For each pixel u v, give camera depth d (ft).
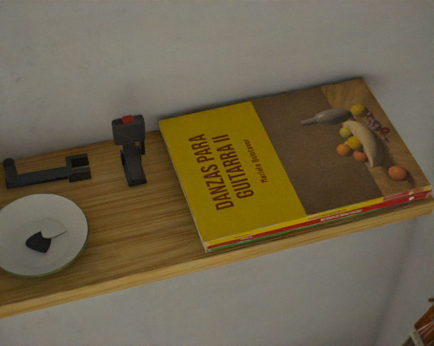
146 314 4.147
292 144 2.981
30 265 2.677
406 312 4.653
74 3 2.599
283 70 3.117
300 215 2.758
